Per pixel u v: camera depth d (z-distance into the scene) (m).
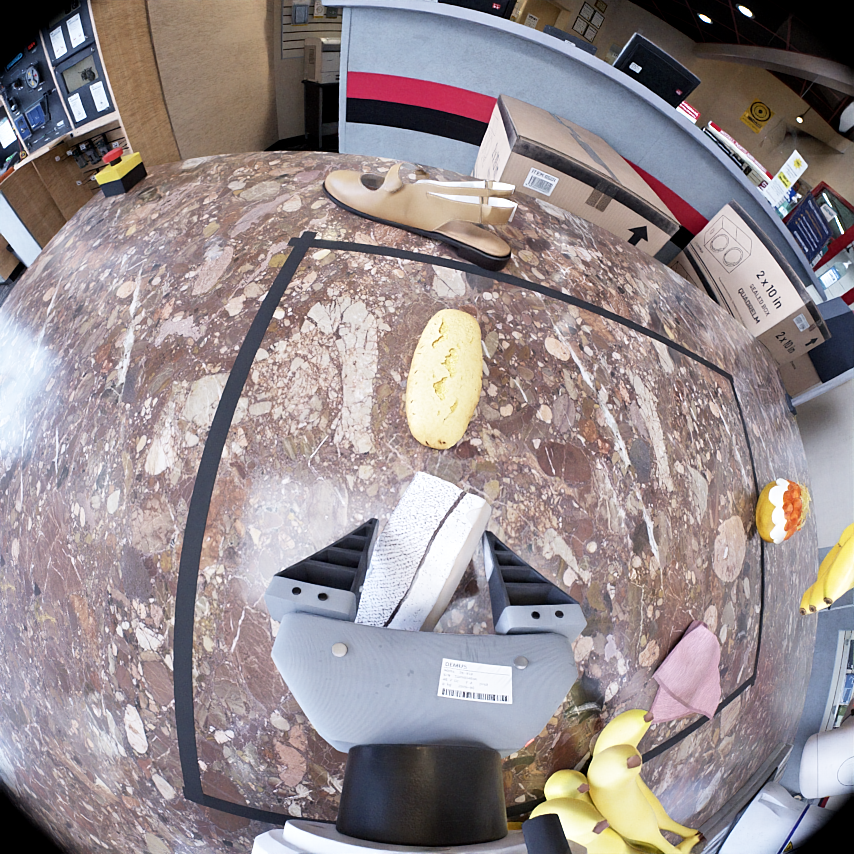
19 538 0.101
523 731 0.064
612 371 0.291
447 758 0.051
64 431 0.148
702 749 0.149
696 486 0.269
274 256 0.252
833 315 0.600
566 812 0.069
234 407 0.196
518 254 0.327
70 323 0.176
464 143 0.876
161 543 0.152
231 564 0.161
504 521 0.210
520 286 0.303
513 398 0.248
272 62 1.004
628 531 0.229
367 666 0.084
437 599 0.155
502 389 0.248
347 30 0.411
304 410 0.208
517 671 0.086
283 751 0.119
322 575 0.136
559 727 0.158
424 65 0.559
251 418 0.197
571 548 0.213
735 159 0.553
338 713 0.066
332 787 0.114
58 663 0.081
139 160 0.243
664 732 0.160
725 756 0.141
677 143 0.578
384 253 0.278
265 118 1.384
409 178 0.353
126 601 0.128
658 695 0.175
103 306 0.192
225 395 0.197
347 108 0.735
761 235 0.564
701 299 0.468
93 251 0.209
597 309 0.324
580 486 0.234
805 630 0.249
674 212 0.882
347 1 0.280
